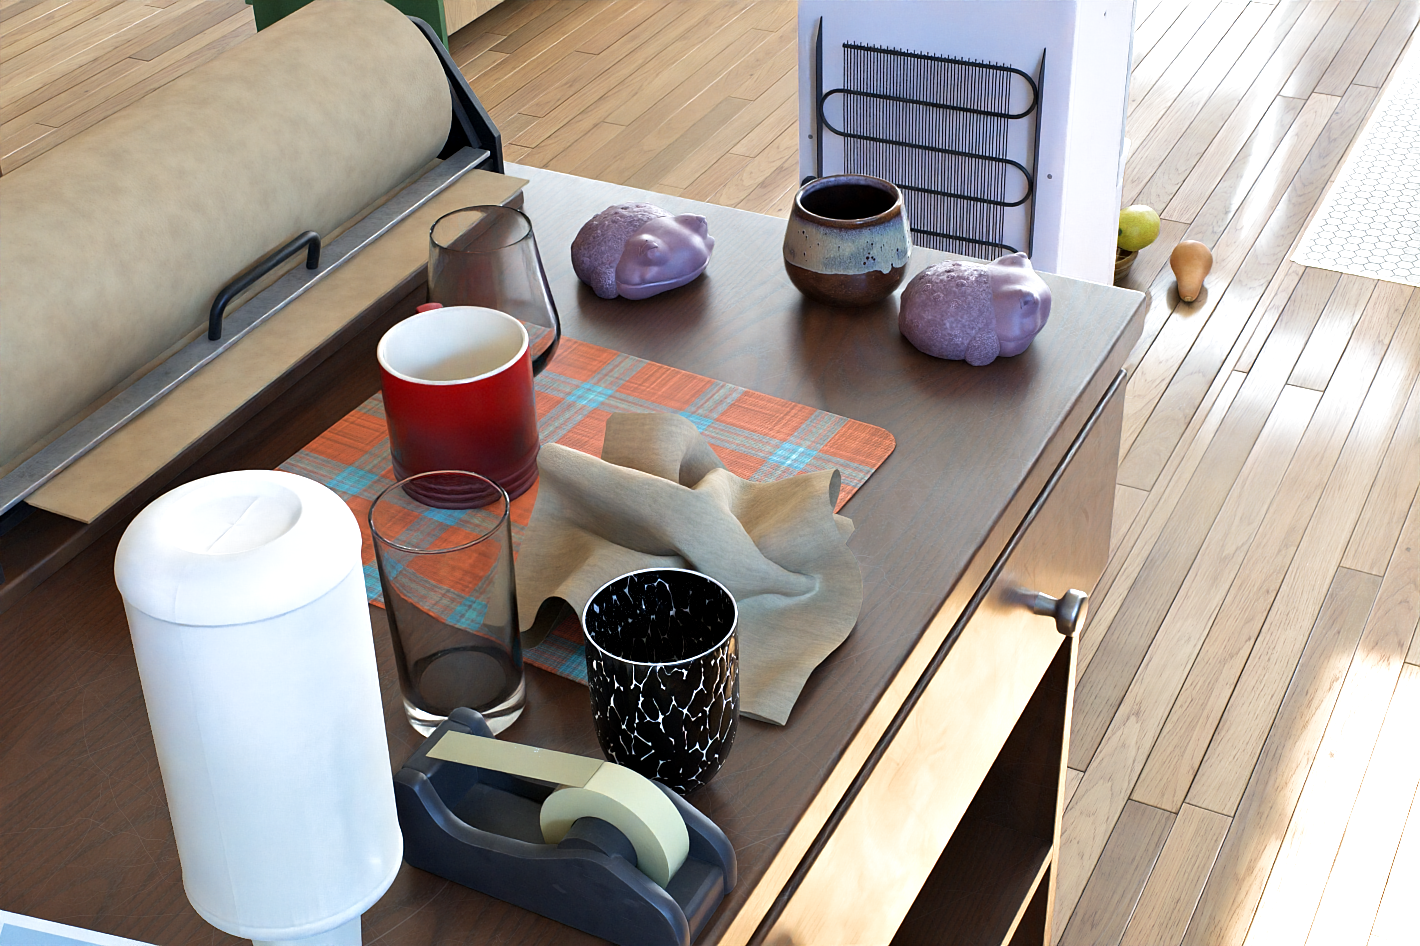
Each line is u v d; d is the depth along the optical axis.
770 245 1.411
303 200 1.268
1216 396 2.917
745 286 1.363
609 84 3.948
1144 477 2.751
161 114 1.219
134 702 1.020
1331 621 2.477
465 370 1.186
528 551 1.067
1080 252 2.256
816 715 0.994
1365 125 3.667
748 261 1.392
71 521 1.133
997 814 1.614
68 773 0.977
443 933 0.882
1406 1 4.162
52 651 1.058
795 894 0.959
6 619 1.082
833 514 1.107
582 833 0.854
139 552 0.684
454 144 1.450
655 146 3.701
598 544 1.039
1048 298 1.273
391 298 1.349
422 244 1.322
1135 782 2.252
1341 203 3.412
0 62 4.157
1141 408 2.897
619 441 1.114
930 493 1.150
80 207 1.137
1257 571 2.566
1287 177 3.503
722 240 1.420
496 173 1.408
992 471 1.166
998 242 2.167
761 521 1.076
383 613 1.075
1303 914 2.078
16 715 1.015
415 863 0.911
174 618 0.671
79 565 1.121
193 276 1.190
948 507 1.138
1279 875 2.125
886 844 1.083
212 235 1.199
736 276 1.375
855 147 2.195
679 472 1.125
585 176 3.606
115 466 1.112
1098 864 2.148
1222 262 3.254
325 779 0.720
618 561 1.023
